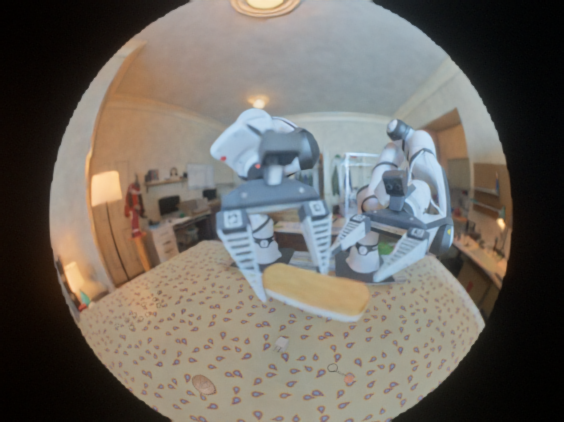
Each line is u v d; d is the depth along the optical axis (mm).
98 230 824
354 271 598
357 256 603
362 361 203
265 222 701
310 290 135
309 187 205
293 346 305
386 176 192
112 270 989
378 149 3060
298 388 162
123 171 1222
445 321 152
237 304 483
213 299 496
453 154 1583
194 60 878
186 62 847
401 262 128
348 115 3011
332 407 82
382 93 1658
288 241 3056
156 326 275
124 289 370
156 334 242
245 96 2286
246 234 161
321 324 378
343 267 644
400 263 128
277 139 127
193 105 2142
